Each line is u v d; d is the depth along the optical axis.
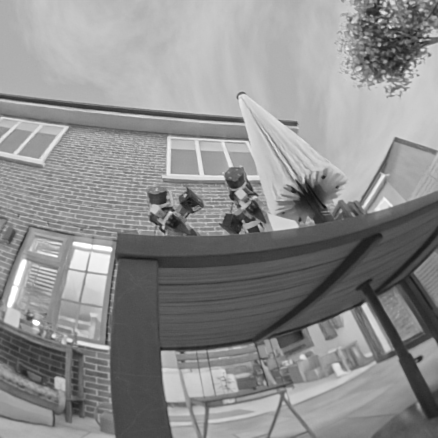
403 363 0.191
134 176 3.482
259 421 0.465
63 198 2.684
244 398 1.589
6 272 1.396
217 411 0.940
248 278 0.321
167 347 0.558
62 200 2.646
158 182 3.474
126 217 2.705
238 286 0.330
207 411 0.293
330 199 1.004
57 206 2.526
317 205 0.914
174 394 1.447
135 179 3.424
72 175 3.141
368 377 0.630
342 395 0.502
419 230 0.454
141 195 3.138
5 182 2.525
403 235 0.420
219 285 0.317
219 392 1.564
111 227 2.496
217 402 1.527
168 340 0.495
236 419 0.586
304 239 0.285
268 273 0.325
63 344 0.814
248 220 0.844
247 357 0.691
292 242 0.279
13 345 0.666
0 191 2.342
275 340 3.462
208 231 2.758
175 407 1.218
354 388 0.537
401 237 0.422
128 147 4.172
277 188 0.950
